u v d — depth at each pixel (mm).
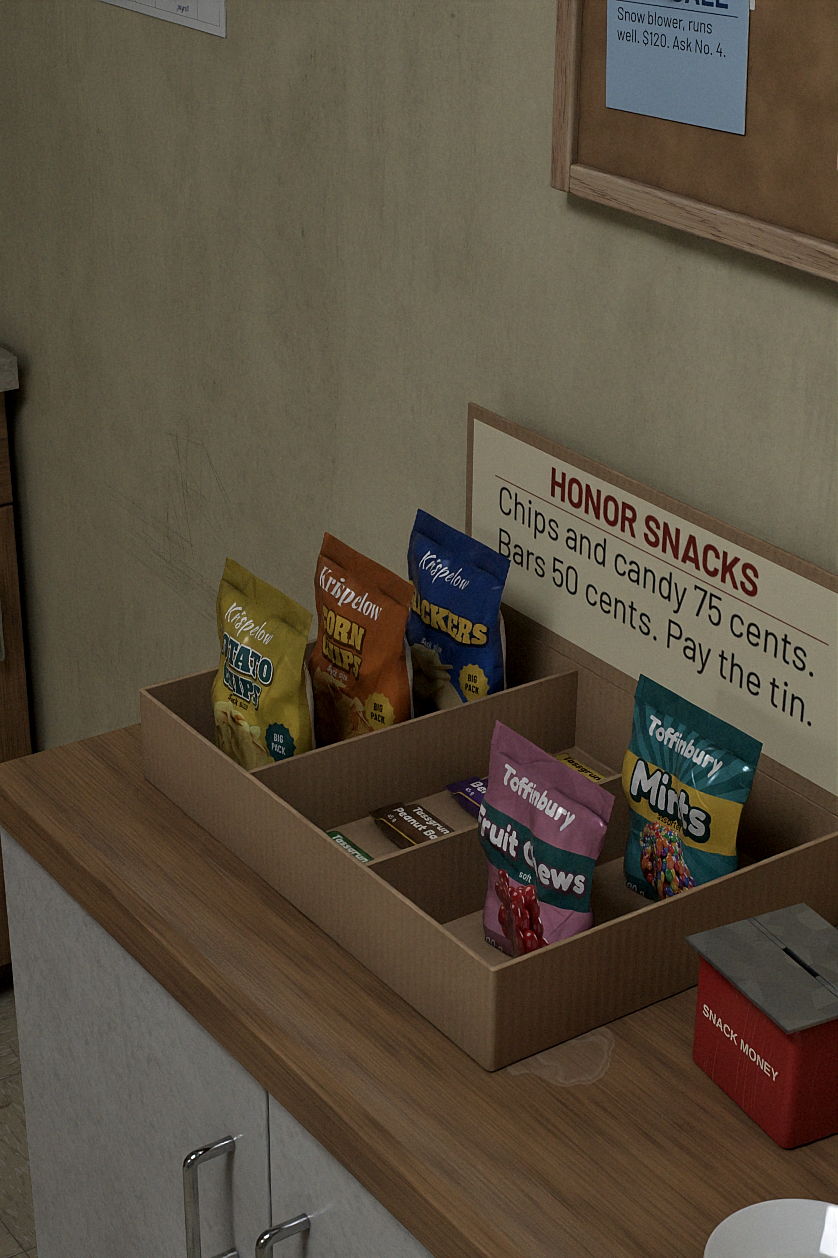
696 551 1480
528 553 1648
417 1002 1345
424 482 1824
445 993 1313
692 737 1396
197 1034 1428
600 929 1302
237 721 1548
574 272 1587
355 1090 1277
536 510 1626
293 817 1426
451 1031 1318
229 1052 1369
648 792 1428
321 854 1405
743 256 1432
